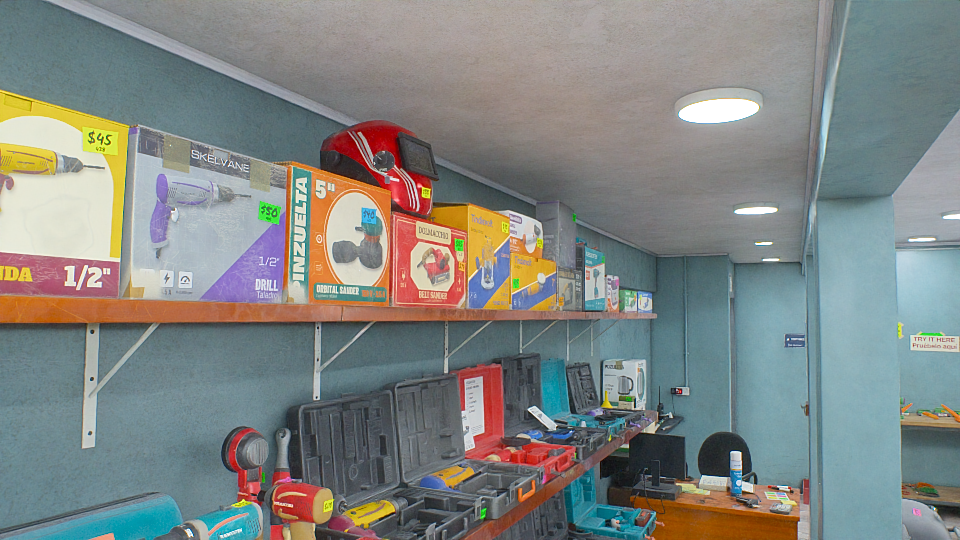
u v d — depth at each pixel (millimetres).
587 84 1639
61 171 808
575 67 1527
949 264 6194
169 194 954
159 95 1365
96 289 847
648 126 1998
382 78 1610
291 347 1713
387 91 1705
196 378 1436
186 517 1398
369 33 1348
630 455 4051
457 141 2197
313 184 1248
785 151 2272
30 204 773
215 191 1032
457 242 1769
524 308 2190
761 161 2425
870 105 1321
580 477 3758
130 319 865
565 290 2583
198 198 1002
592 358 4203
